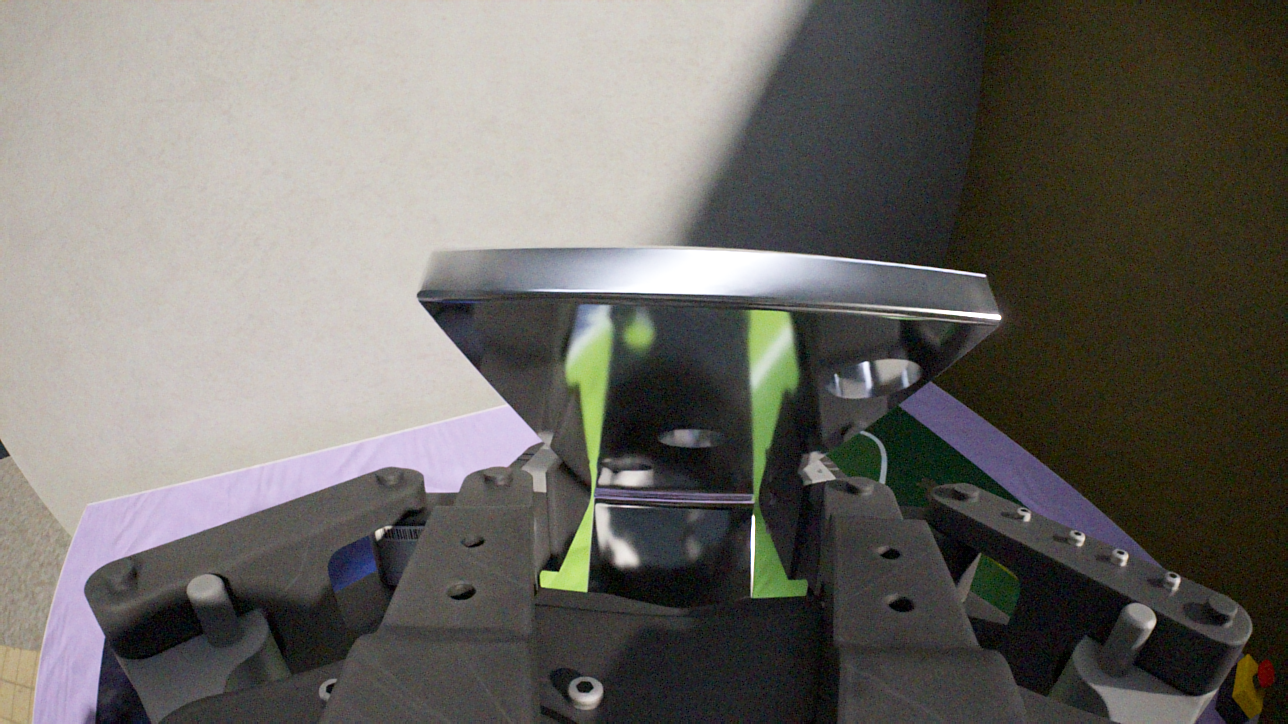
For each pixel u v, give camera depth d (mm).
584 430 57
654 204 591
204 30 216
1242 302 301
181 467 414
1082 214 648
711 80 526
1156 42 309
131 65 177
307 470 454
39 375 213
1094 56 470
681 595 106
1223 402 363
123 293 285
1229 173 266
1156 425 537
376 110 373
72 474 284
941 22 625
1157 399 534
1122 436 626
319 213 396
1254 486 260
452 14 353
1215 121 256
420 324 524
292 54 292
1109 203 575
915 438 550
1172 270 463
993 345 959
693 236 647
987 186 865
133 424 346
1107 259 615
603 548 112
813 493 74
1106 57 443
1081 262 681
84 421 287
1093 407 701
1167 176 418
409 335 524
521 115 452
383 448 504
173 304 335
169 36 192
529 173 493
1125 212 543
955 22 640
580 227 561
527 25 395
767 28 511
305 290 428
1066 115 601
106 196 225
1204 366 411
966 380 1057
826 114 634
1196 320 422
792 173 668
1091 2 404
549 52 424
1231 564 279
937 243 992
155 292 314
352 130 371
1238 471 310
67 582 173
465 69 395
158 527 314
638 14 438
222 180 315
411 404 572
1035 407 860
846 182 732
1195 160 339
